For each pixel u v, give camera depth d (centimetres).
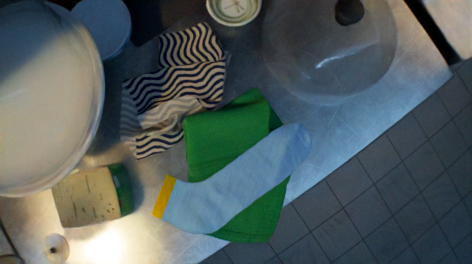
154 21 49.8
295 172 48.5
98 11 47.2
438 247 135.4
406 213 136.7
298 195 48.2
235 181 47.1
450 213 136.6
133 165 48.5
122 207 43.9
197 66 47.1
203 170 46.1
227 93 49.3
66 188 46.6
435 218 136.7
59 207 47.2
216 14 48.8
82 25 37.9
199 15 50.2
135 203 48.1
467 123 139.7
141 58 49.7
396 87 49.5
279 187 47.8
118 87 49.3
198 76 46.8
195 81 46.8
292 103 49.2
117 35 48.8
